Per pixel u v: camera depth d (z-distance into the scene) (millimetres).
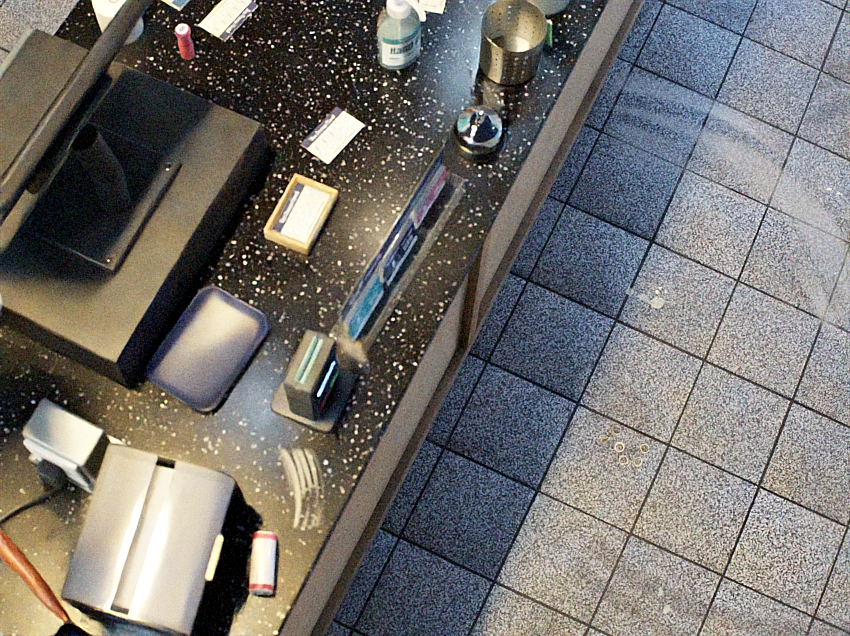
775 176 2838
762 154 2858
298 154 1931
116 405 1773
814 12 3017
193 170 1798
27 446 1653
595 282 2724
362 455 1758
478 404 2614
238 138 1820
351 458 1756
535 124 1964
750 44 2971
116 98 1840
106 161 1641
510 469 2564
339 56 1999
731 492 2559
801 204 2813
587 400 2624
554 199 2798
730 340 2684
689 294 2721
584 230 2769
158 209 1774
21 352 1798
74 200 1763
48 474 1655
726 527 2531
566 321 2688
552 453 2580
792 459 2589
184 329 1815
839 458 2592
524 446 2583
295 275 1856
